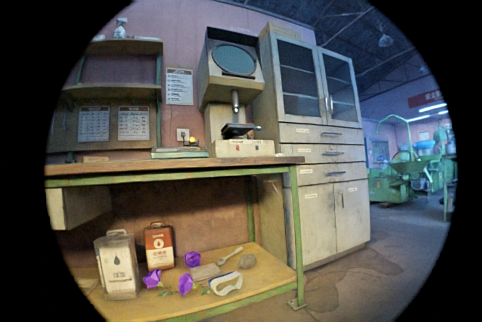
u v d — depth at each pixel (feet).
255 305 3.067
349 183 4.632
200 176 2.411
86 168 1.776
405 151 9.802
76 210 2.079
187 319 2.213
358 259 4.343
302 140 4.091
